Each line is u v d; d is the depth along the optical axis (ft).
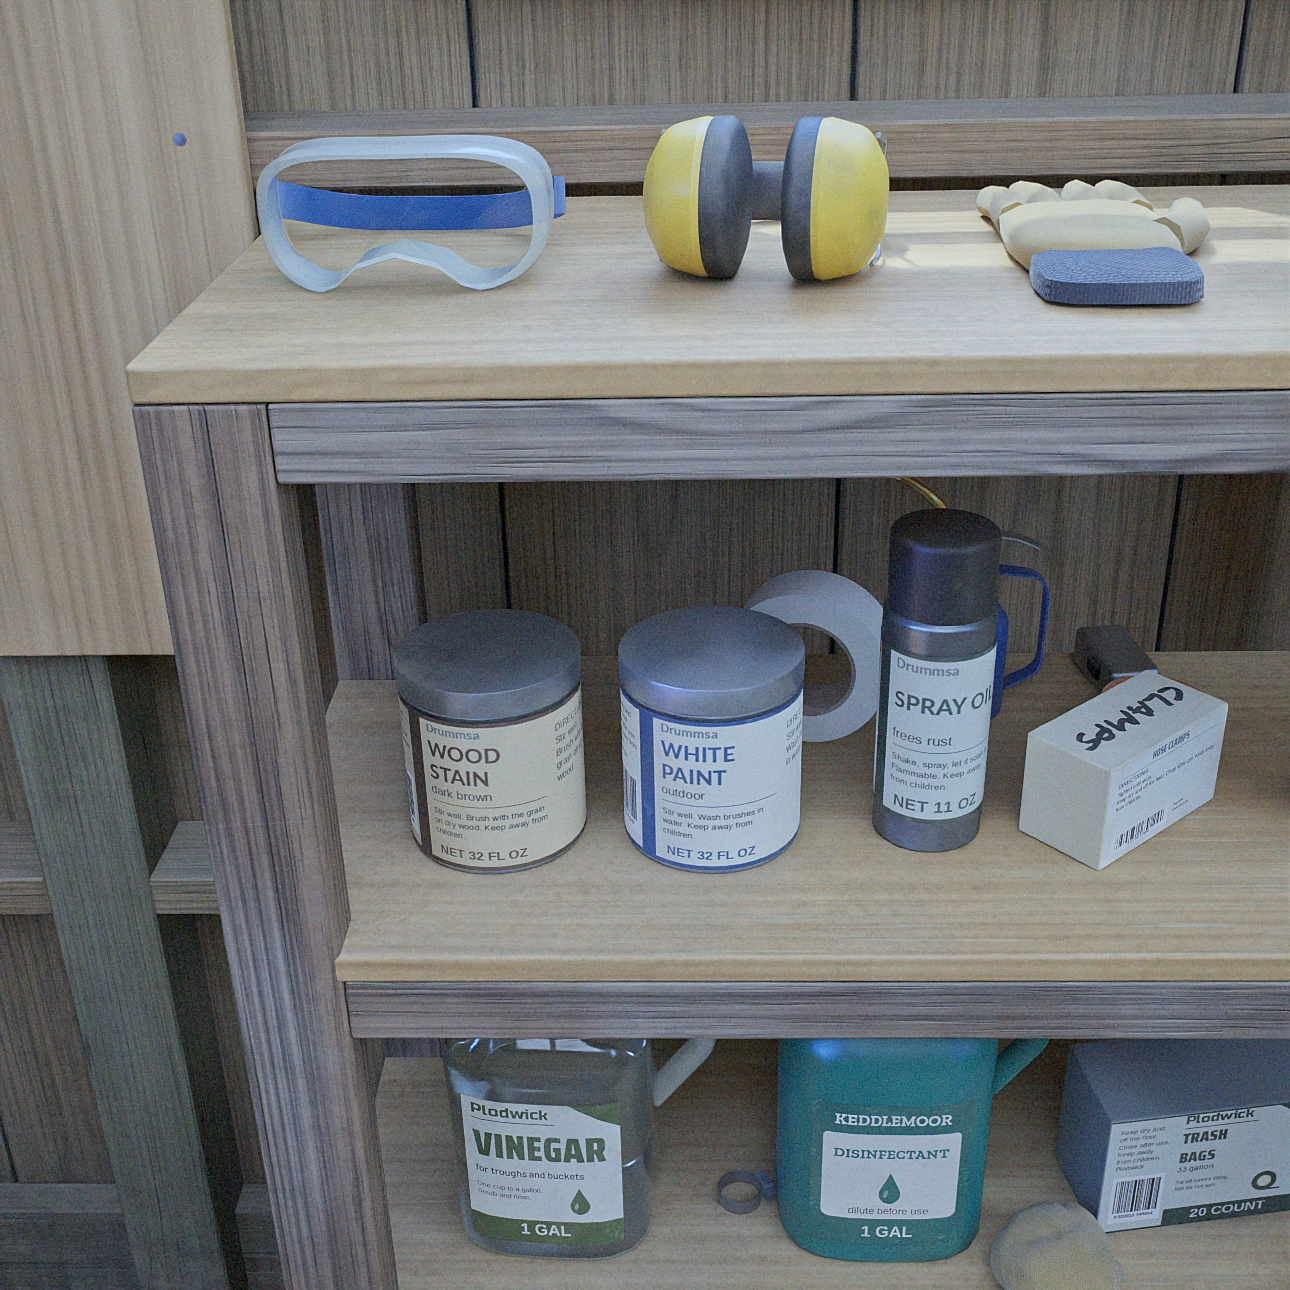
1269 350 2.370
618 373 2.406
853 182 2.577
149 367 2.424
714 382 2.408
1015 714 3.651
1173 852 3.156
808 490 4.137
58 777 4.252
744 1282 3.704
